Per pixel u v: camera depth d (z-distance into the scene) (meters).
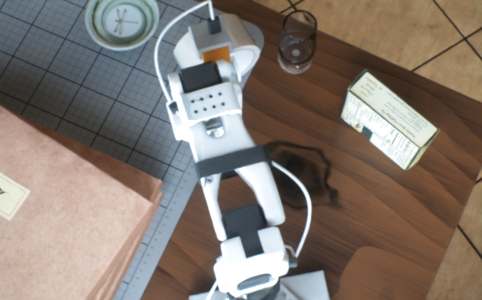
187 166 0.885
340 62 0.931
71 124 0.904
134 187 0.827
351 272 0.846
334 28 1.775
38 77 0.924
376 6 1.794
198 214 0.869
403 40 1.764
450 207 0.870
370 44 1.761
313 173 0.884
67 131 0.901
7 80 0.923
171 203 0.871
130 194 0.775
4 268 0.752
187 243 0.858
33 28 0.946
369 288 0.840
